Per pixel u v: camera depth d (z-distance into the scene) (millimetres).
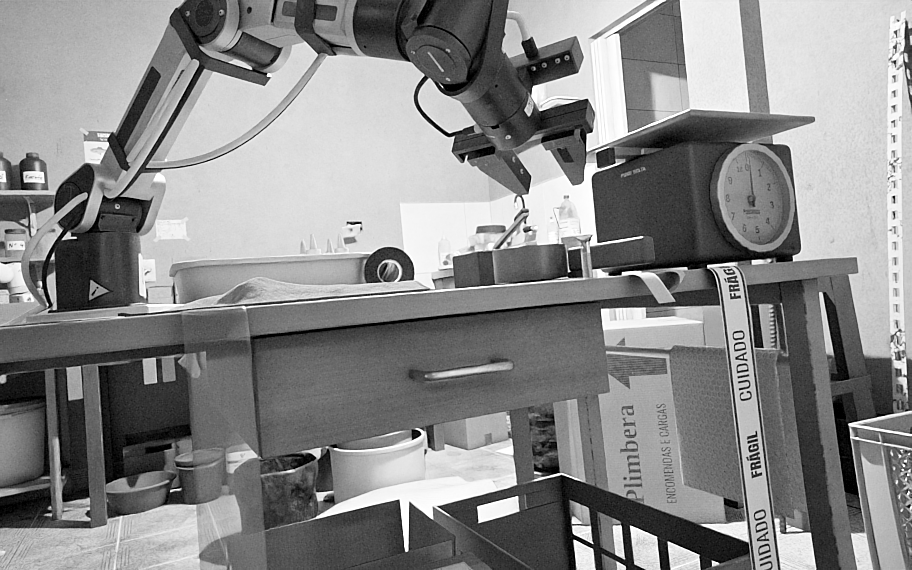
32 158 2976
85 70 3249
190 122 3448
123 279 724
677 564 1708
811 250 2378
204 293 853
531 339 668
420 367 609
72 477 3087
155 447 3221
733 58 2495
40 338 446
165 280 3333
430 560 902
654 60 3705
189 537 2264
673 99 3750
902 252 1960
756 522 719
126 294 725
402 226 3947
